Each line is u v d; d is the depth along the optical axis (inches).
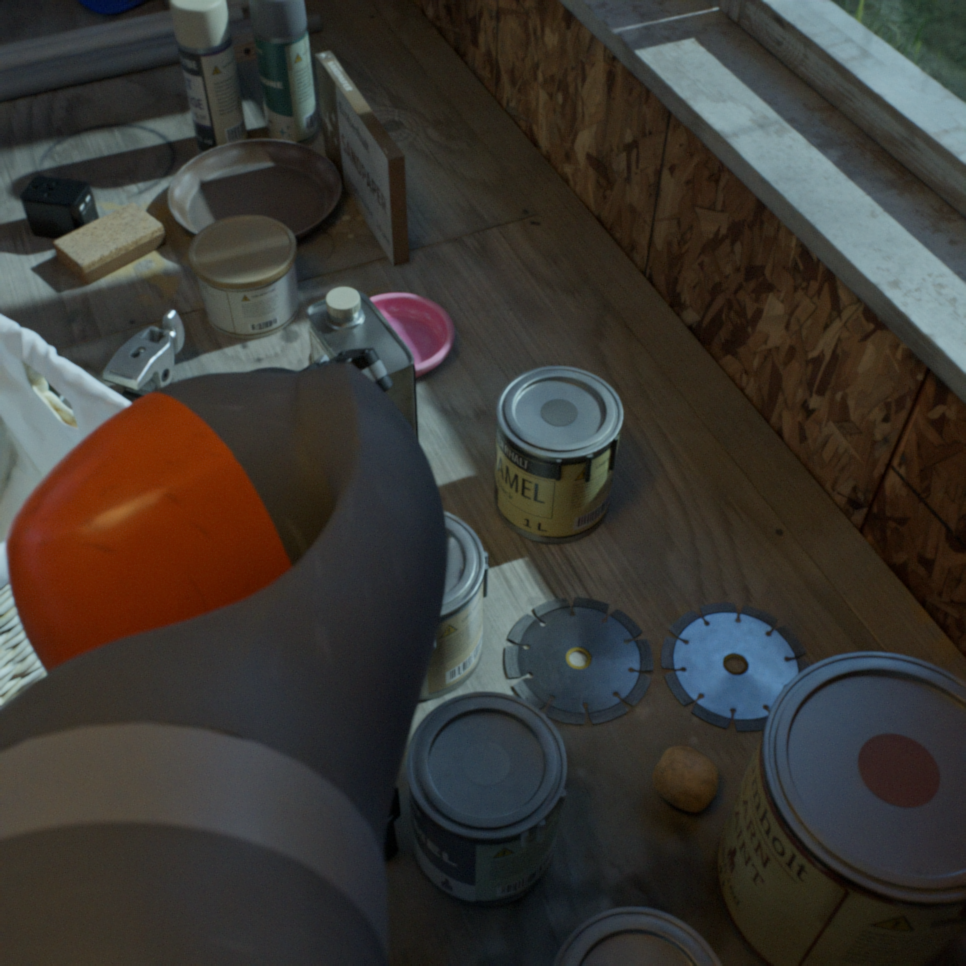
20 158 58.66
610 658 39.59
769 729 29.57
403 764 37.15
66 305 51.44
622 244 54.15
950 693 30.23
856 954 29.76
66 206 52.74
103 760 11.46
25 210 53.44
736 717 38.13
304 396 17.77
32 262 53.37
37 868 10.42
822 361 42.34
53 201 52.84
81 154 58.88
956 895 26.82
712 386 48.17
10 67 63.28
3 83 61.33
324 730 13.14
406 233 52.06
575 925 33.85
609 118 51.49
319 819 12.01
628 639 40.08
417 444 18.45
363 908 11.85
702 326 49.64
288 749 12.46
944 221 39.68
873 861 27.47
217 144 57.94
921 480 39.23
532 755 32.21
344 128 53.55
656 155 48.71
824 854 27.45
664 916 29.21
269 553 16.84
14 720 12.27
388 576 15.41
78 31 65.18
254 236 49.36
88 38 64.26
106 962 9.66
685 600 41.22
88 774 11.30
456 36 64.93
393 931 33.75
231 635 13.34
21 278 52.64
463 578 35.87
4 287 52.24
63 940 9.85
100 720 11.93
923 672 30.58
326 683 13.60
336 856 11.86
